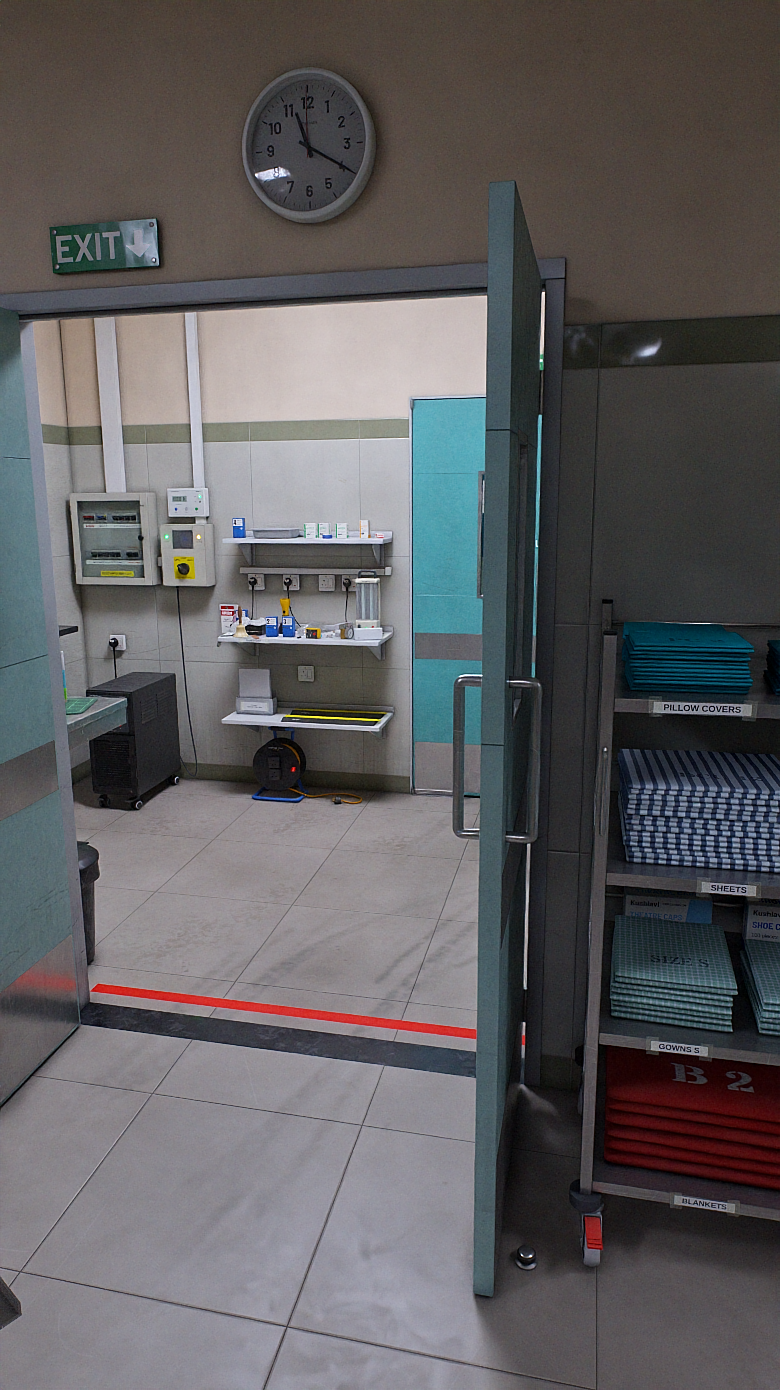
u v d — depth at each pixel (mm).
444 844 4259
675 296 2036
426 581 4723
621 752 1991
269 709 4852
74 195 2297
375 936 3377
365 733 4975
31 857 2530
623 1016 1884
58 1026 2693
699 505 2110
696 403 2066
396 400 4572
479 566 4643
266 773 4890
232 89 2158
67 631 4691
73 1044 2726
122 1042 2734
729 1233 2011
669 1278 1897
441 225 2116
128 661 5212
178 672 5155
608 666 1678
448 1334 1775
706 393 2057
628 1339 1761
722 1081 1941
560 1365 1710
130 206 2270
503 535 1524
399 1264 1937
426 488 4624
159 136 2219
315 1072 2584
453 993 2987
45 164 2297
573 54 1982
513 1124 2249
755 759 1927
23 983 2515
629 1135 1935
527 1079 2514
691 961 1899
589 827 2329
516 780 1915
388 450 4627
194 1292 1873
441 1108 2428
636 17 1941
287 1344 1757
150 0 2158
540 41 1992
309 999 2959
